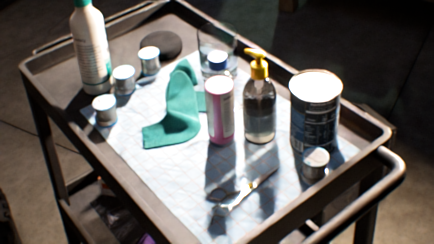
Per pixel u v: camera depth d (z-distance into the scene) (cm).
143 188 96.9
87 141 102.7
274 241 87.2
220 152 102.4
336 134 99.2
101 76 116.9
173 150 103.8
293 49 288.4
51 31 321.1
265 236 85.0
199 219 90.5
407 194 207.3
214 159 101.1
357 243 115.0
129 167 101.2
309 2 325.6
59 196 142.3
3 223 181.0
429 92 253.0
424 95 251.6
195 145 104.4
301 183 95.0
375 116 194.1
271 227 85.0
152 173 99.5
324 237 82.8
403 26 297.9
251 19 315.2
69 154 238.1
